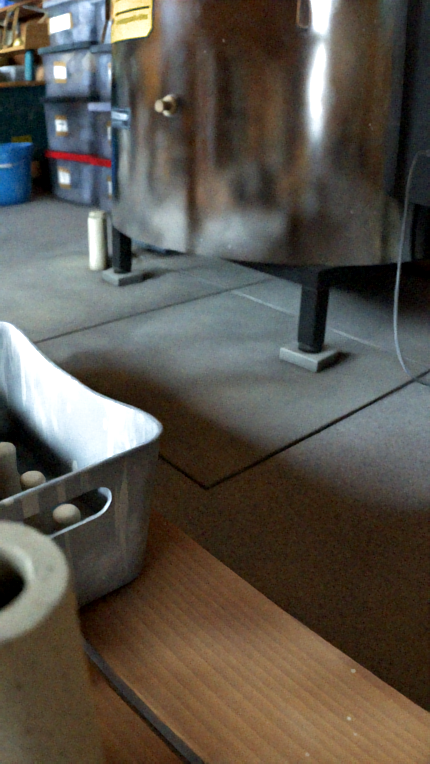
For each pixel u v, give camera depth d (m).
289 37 0.956
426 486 0.859
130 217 1.279
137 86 1.135
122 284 1.612
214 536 0.762
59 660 0.151
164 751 0.300
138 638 0.374
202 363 1.201
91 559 0.377
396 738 0.304
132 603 0.402
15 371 0.540
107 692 0.335
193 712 0.324
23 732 0.151
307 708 0.327
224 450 0.930
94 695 0.332
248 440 0.956
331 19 0.938
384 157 1.069
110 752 0.297
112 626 0.383
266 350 1.263
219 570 0.434
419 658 0.582
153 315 1.426
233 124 1.046
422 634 0.612
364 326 1.400
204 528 0.775
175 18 1.010
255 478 0.875
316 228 1.107
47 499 0.329
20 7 2.755
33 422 0.531
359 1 0.926
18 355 0.528
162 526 0.477
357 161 1.059
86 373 1.150
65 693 0.158
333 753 0.298
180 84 1.059
